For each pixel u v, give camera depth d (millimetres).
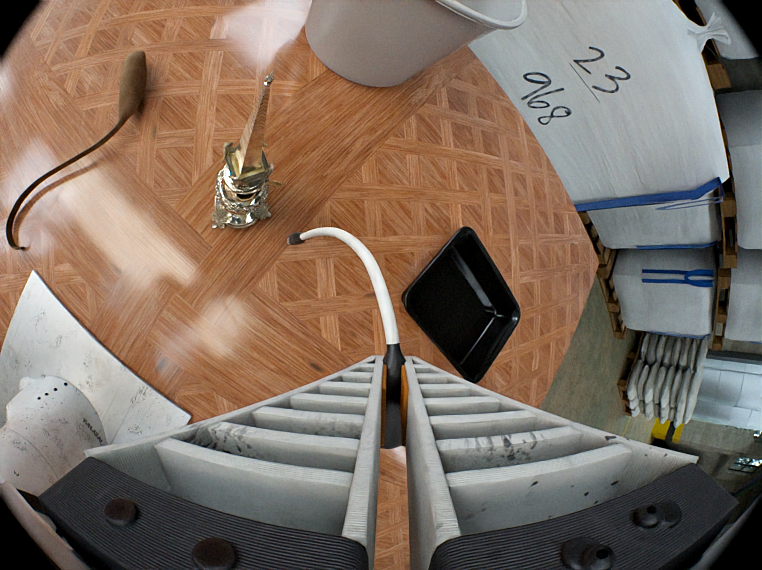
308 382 416
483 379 578
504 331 543
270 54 366
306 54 392
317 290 420
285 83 382
